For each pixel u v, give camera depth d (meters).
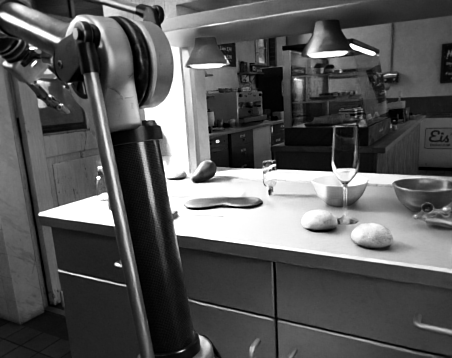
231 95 5.039
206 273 0.915
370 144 2.626
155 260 0.525
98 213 1.089
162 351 0.539
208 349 0.564
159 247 0.525
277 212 1.012
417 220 0.895
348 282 0.758
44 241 2.516
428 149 6.263
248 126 5.096
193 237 0.878
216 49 1.193
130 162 0.509
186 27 1.043
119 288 1.066
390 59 6.795
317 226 0.848
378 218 0.924
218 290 0.910
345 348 0.792
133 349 1.094
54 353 2.126
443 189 0.984
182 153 1.583
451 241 0.764
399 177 1.331
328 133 2.658
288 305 0.832
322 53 1.020
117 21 0.495
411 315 0.716
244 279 0.869
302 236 0.832
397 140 2.921
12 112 2.339
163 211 0.530
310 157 2.710
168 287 0.533
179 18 1.047
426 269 0.662
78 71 0.454
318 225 0.847
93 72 0.410
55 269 2.604
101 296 1.108
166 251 0.531
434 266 0.661
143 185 0.514
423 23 6.456
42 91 0.981
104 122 0.417
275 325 0.862
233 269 0.877
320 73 2.663
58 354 2.116
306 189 1.240
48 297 2.755
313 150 2.680
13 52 0.896
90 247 1.084
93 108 0.413
